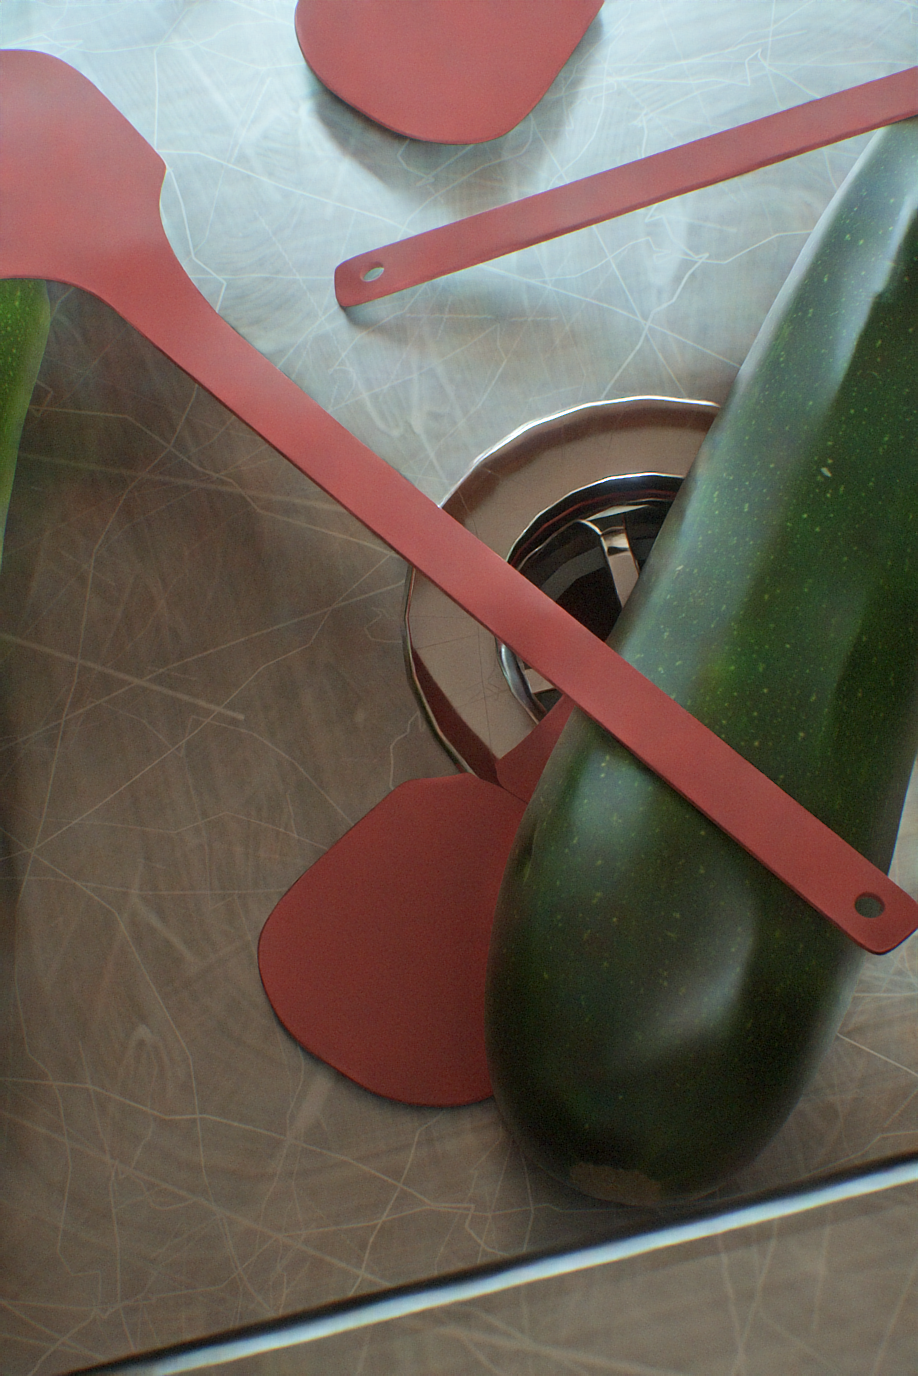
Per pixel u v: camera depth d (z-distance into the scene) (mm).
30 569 522
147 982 499
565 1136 452
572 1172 457
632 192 523
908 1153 306
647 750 456
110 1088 493
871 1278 298
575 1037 449
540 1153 458
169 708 514
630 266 540
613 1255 300
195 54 555
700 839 452
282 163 548
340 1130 490
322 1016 492
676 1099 446
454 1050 490
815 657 465
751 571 471
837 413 481
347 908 499
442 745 511
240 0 559
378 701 514
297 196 545
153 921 502
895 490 478
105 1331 480
